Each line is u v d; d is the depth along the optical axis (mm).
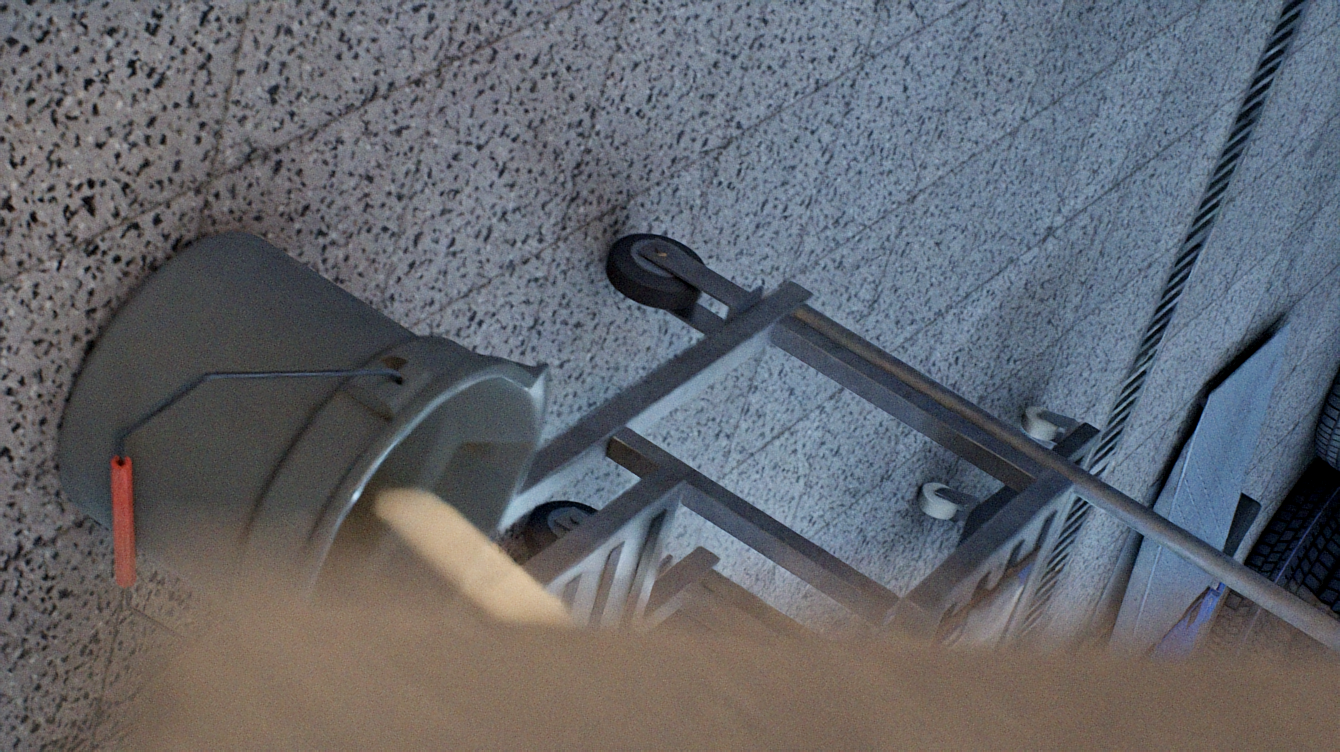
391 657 69
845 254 3766
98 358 2348
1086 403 5254
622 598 72
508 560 77
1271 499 7420
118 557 2387
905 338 4161
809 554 2795
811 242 3638
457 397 2493
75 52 2133
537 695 68
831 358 3066
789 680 69
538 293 3036
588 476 3416
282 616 70
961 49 3735
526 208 2908
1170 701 70
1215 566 2966
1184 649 72
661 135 3091
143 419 2279
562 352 3167
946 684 70
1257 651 72
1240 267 5743
